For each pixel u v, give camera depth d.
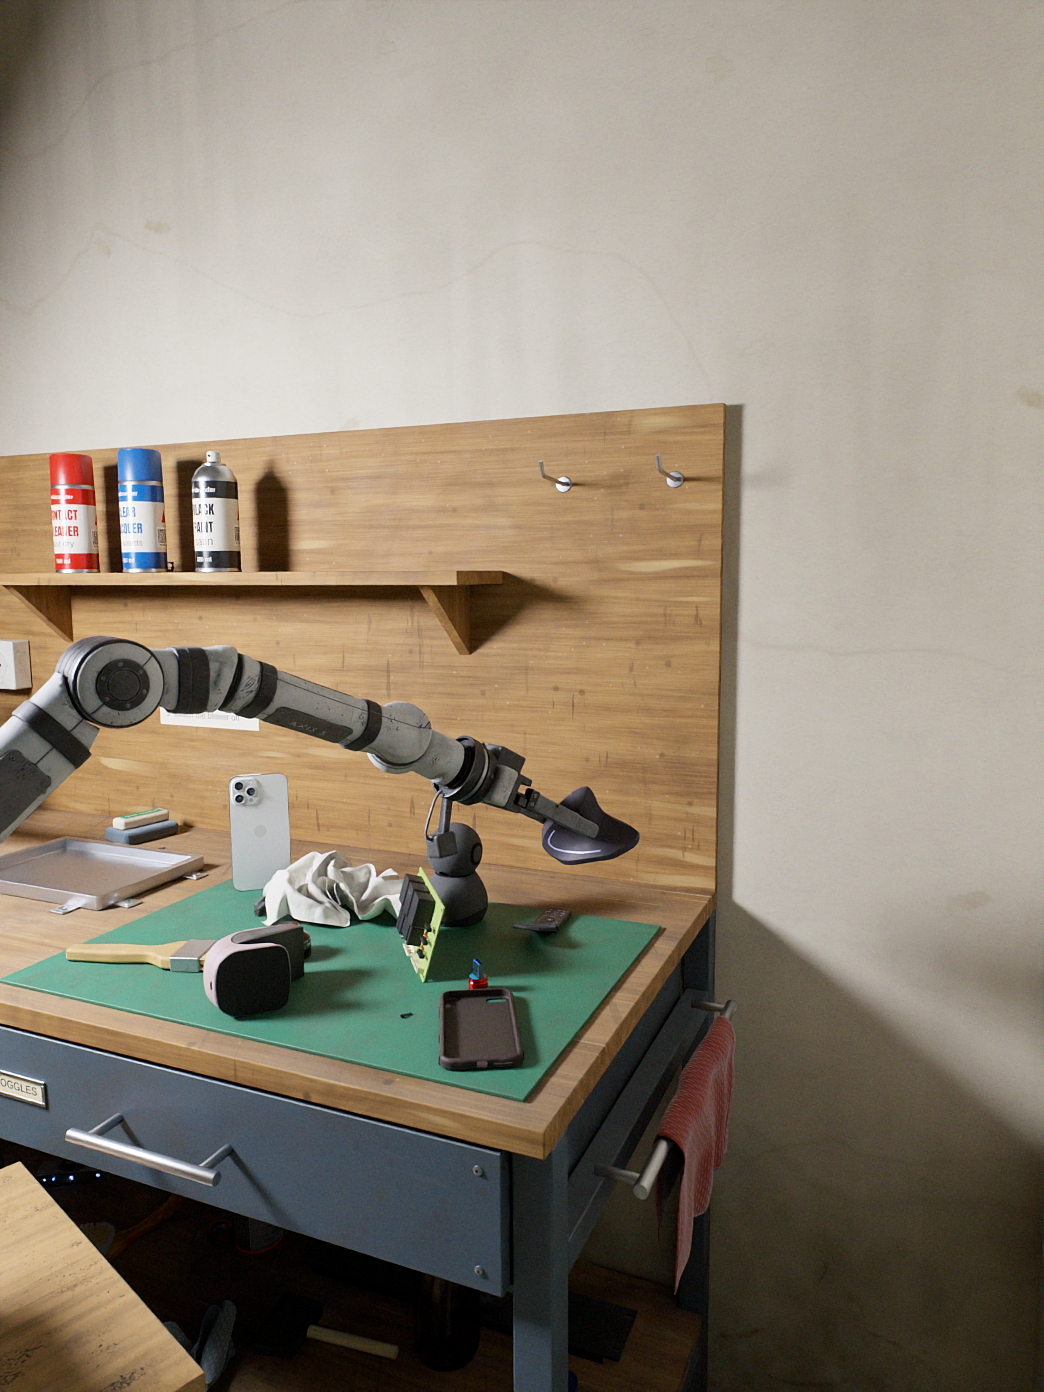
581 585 1.343
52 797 1.802
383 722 0.920
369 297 1.441
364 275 1.440
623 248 1.284
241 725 1.606
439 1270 0.816
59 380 1.700
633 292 1.286
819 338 1.201
